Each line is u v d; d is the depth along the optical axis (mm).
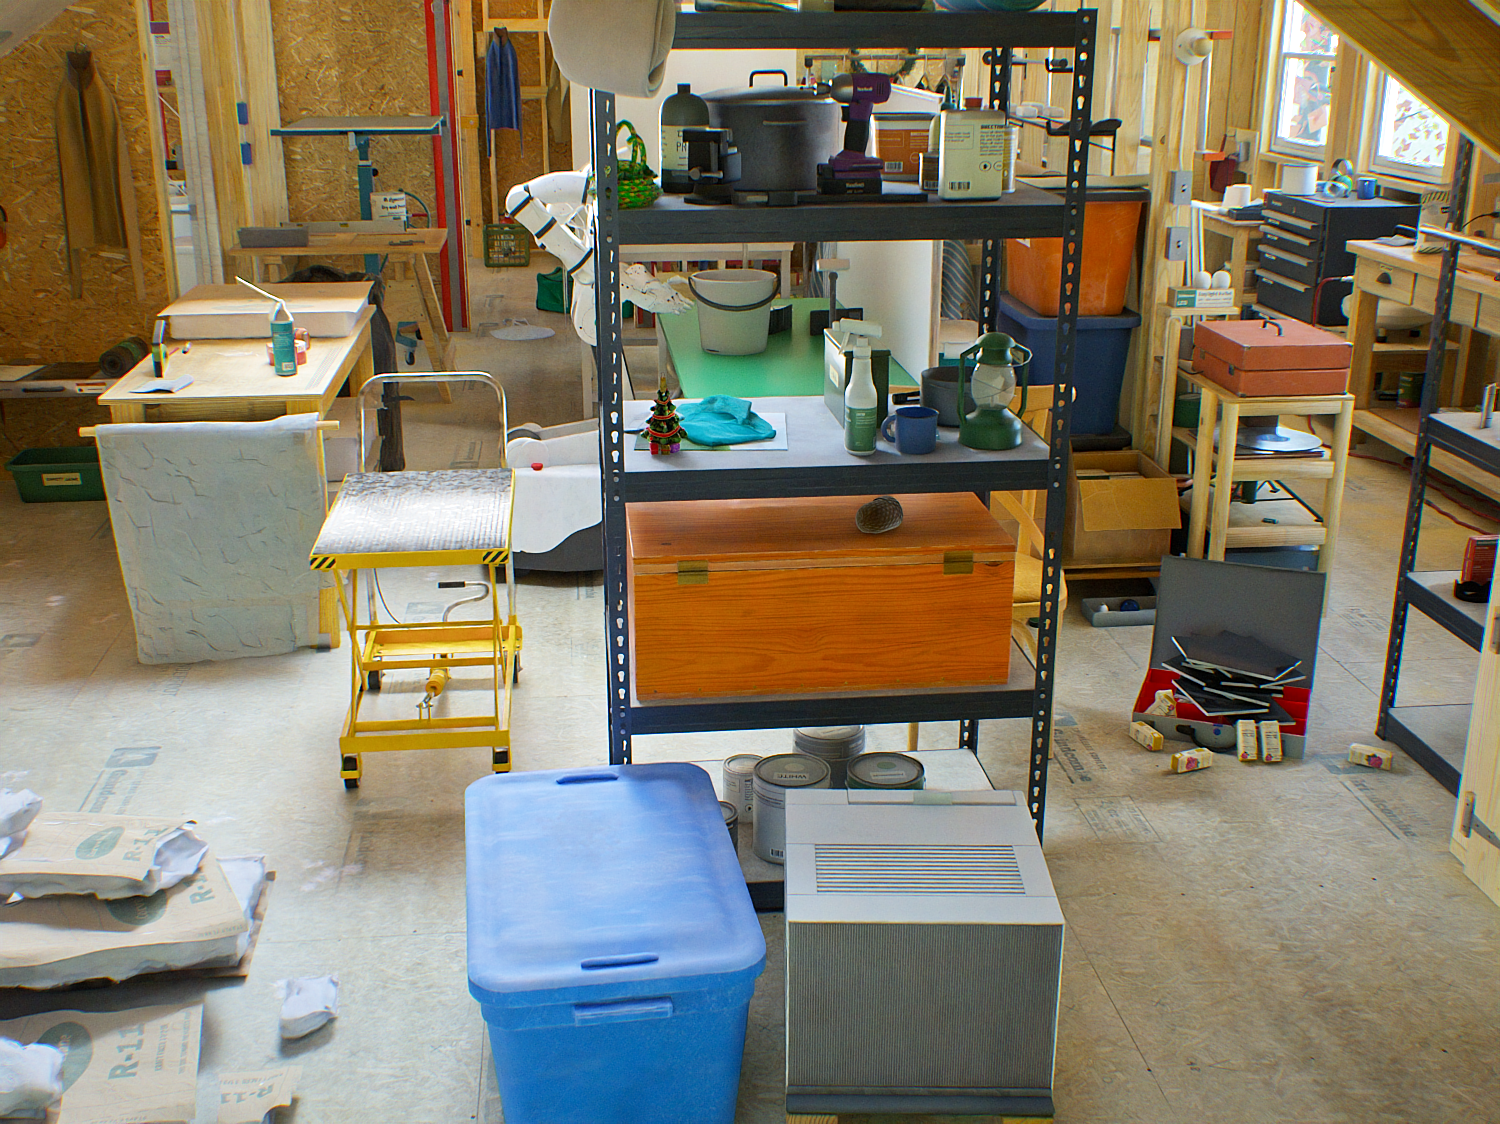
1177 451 5777
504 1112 2725
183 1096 2771
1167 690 4376
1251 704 4290
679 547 3287
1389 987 3232
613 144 2936
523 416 7730
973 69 8042
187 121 7242
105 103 6160
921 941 2598
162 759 4218
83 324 6516
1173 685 4609
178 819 3356
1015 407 4334
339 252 7641
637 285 5705
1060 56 6474
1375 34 3000
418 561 3820
